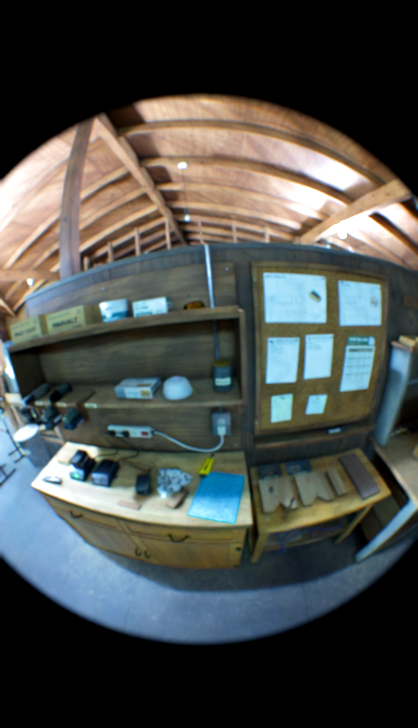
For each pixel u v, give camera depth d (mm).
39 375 962
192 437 1036
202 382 877
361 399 895
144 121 698
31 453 1817
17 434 1800
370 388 869
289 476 970
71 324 689
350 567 634
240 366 688
